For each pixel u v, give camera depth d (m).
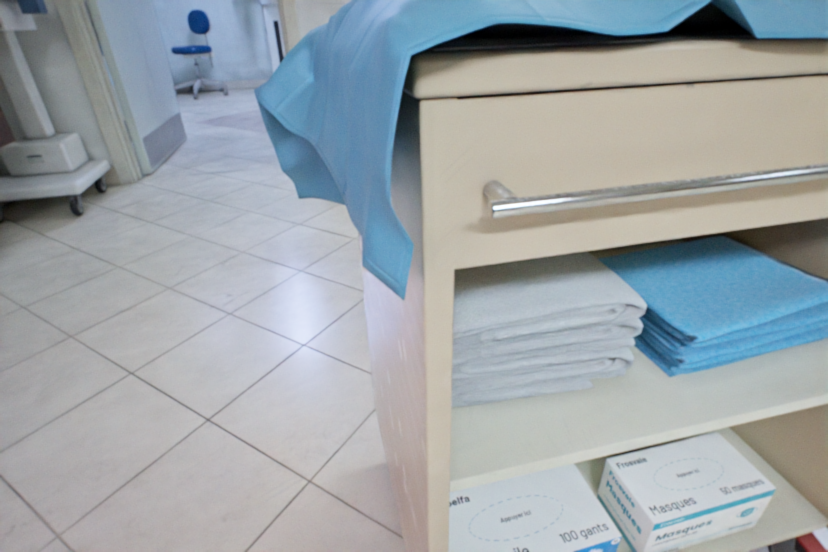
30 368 1.165
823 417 0.644
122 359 1.187
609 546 0.582
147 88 2.702
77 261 1.684
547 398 0.510
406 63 0.190
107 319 1.349
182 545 0.762
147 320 1.340
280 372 1.129
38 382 1.119
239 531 0.781
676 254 0.660
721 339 0.516
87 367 1.163
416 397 0.361
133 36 2.587
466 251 0.270
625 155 0.264
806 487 0.682
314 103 0.516
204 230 1.904
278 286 1.492
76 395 1.076
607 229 0.287
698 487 0.611
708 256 0.657
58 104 2.245
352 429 0.968
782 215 0.316
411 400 0.390
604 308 0.474
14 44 1.965
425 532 0.418
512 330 0.458
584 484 0.641
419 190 0.250
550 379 0.497
